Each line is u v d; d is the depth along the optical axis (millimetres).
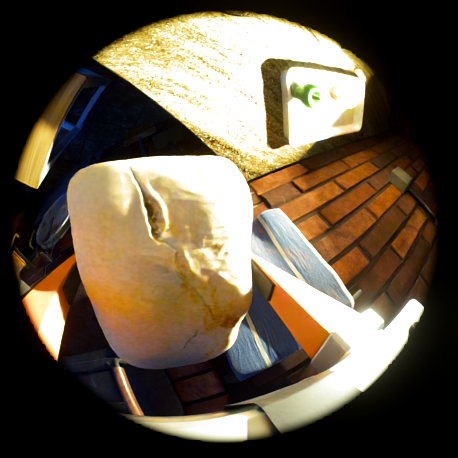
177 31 198
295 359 240
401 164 486
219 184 76
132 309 66
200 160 77
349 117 503
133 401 168
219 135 400
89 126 861
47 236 499
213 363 267
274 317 239
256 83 340
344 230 376
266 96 371
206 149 694
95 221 56
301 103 353
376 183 445
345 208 411
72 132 657
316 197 449
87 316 195
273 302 83
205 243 72
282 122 436
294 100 398
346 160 531
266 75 331
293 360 240
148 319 69
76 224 57
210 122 370
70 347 236
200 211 71
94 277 60
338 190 451
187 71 273
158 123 1086
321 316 58
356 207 407
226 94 338
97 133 923
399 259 293
